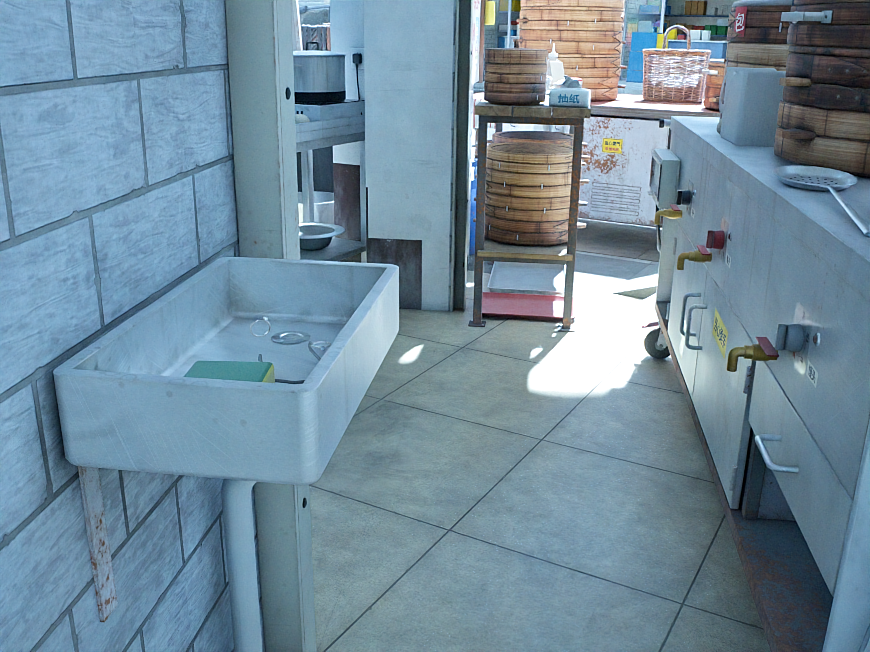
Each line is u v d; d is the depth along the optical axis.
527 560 1.725
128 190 0.717
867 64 1.484
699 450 2.192
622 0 4.202
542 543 1.784
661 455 2.164
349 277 0.899
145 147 0.743
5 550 0.571
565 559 1.730
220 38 0.894
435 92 3.010
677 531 1.831
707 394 1.884
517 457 2.145
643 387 2.580
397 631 1.514
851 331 1.019
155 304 0.759
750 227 1.565
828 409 1.085
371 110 3.059
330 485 2.000
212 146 0.891
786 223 1.313
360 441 2.217
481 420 2.347
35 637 0.611
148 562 0.792
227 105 0.926
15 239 0.566
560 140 3.371
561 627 1.529
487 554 1.744
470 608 1.578
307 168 3.661
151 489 0.792
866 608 1.010
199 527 0.912
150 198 0.758
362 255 3.641
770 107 1.936
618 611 1.573
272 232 0.971
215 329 0.882
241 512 0.925
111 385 0.599
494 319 3.171
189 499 0.882
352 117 3.312
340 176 3.729
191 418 0.599
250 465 0.605
